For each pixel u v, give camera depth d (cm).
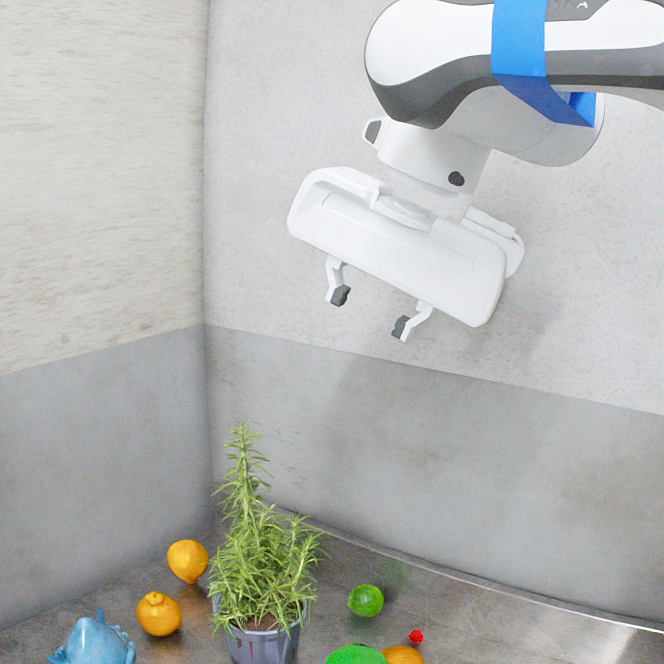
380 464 90.4
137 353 95.7
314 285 90.9
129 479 97.7
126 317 92.9
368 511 93.7
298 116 86.2
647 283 62.5
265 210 93.5
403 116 34.7
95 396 89.9
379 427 89.2
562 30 24.0
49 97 72.6
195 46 92.1
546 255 69.5
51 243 79.0
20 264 75.3
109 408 92.5
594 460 70.4
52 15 68.2
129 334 93.9
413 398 84.7
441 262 50.5
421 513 87.8
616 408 67.6
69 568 88.3
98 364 89.6
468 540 83.9
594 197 64.2
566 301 69.1
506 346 75.1
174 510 107.4
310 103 84.4
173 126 92.9
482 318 50.3
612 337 66.4
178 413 105.2
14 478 78.5
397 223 51.1
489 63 27.9
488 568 82.7
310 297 91.8
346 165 83.3
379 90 34.6
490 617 80.6
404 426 86.6
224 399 107.8
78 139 78.8
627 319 64.9
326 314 90.7
